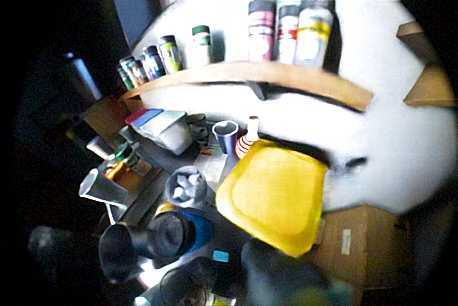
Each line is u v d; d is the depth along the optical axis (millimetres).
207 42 153
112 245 91
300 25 59
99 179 119
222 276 147
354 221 307
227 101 330
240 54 190
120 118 426
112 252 81
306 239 88
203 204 167
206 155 386
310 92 190
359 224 268
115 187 161
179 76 166
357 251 199
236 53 191
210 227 190
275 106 268
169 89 391
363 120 149
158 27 149
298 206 118
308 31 58
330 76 73
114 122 398
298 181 143
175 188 155
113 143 429
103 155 304
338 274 205
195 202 131
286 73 99
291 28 77
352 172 267
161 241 105
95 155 681
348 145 220
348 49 76
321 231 447
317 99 193
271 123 320
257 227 105
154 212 242
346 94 75
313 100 200
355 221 301
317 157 321
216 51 201
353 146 210
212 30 152
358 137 184
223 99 330
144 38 184
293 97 223
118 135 449
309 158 168
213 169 342
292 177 148
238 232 215
